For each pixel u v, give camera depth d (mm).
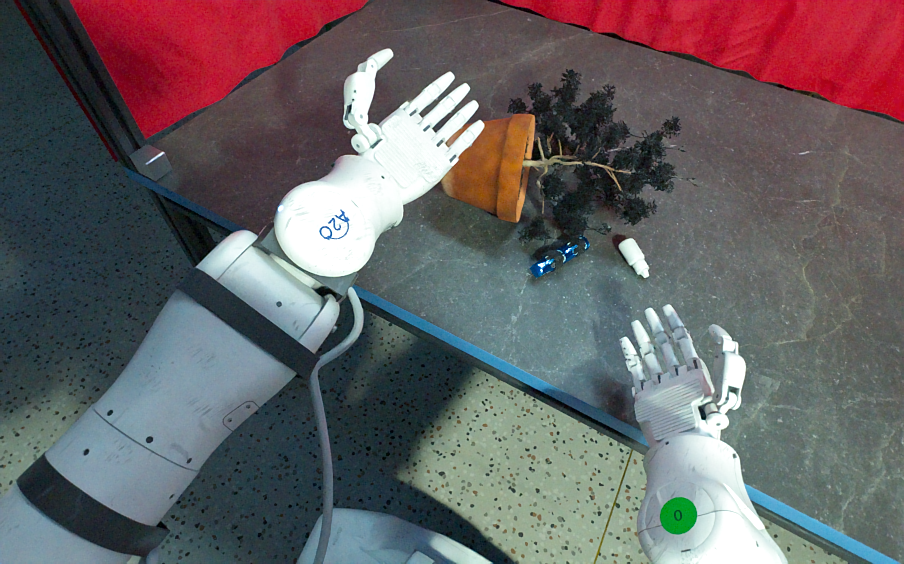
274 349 330
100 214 1721
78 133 1978
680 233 778
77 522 269
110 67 755
